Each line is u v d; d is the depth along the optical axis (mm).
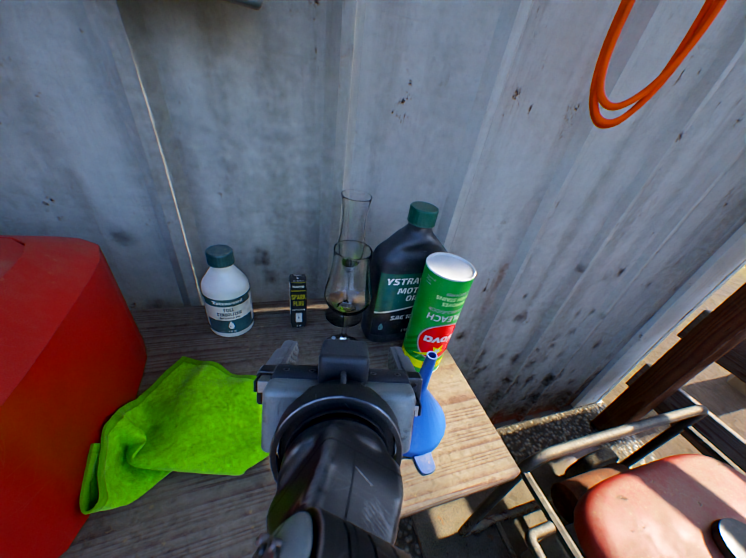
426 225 411
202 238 480
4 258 261
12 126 348
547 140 565
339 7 356
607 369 1367
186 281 498
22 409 214
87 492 271
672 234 854
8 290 242
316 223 525
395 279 440
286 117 416
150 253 471
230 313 444
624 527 651
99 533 282
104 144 378
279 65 381
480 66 453
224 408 364
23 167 371
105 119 365
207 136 402
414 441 374
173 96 369
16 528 221
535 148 568
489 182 582
